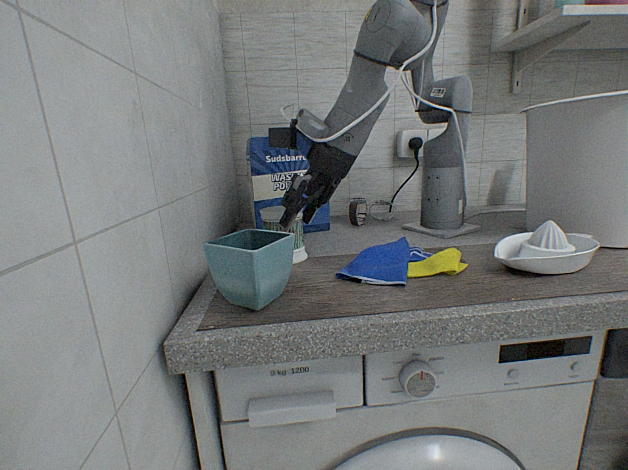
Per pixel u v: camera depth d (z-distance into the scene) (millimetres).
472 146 994
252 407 418
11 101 176
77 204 225
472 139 989
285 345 345
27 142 185
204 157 591
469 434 502
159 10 412
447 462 445
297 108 919
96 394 231
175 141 438
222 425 444
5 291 164
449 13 897
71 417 205
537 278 441
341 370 436
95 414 229
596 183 531
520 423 495
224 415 436
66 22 227
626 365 482
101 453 232
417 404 468
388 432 475
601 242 549
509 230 697
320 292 431
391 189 1003
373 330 350
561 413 498
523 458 514
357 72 421
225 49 865
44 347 187
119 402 260
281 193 720
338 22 875
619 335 468
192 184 504
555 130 562
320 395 433
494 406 482
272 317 371
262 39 868
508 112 979
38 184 191
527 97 974
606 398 500
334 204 997
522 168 1027
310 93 912
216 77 757
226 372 420
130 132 311
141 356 302
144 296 316
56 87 212
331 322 356
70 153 221
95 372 232
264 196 710
